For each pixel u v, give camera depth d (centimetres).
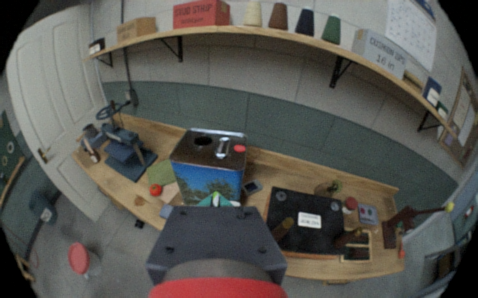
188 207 13.6
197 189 46.4
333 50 29.8
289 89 59.0
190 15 35.6
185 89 74.5
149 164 73.5
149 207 57.8
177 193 65.2
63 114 63.6
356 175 71.0
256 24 36.6
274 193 57.4
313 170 77.1
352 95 49.8
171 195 63.6
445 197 40.1
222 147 46.5
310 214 50.7
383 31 26.8
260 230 10.6
